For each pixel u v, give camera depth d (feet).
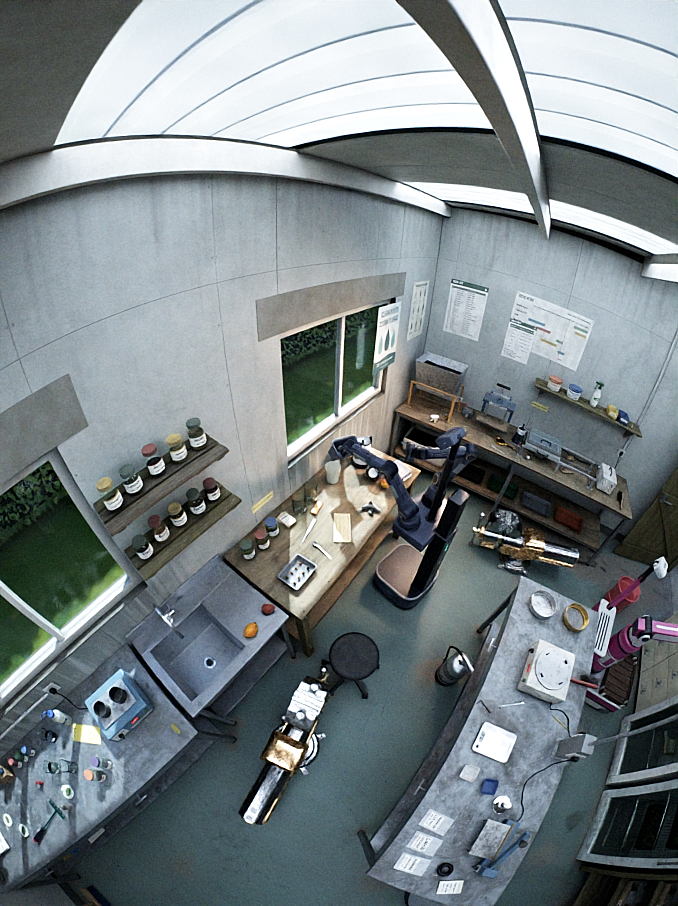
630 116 0.732
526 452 9.890
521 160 1.540
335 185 4.361
